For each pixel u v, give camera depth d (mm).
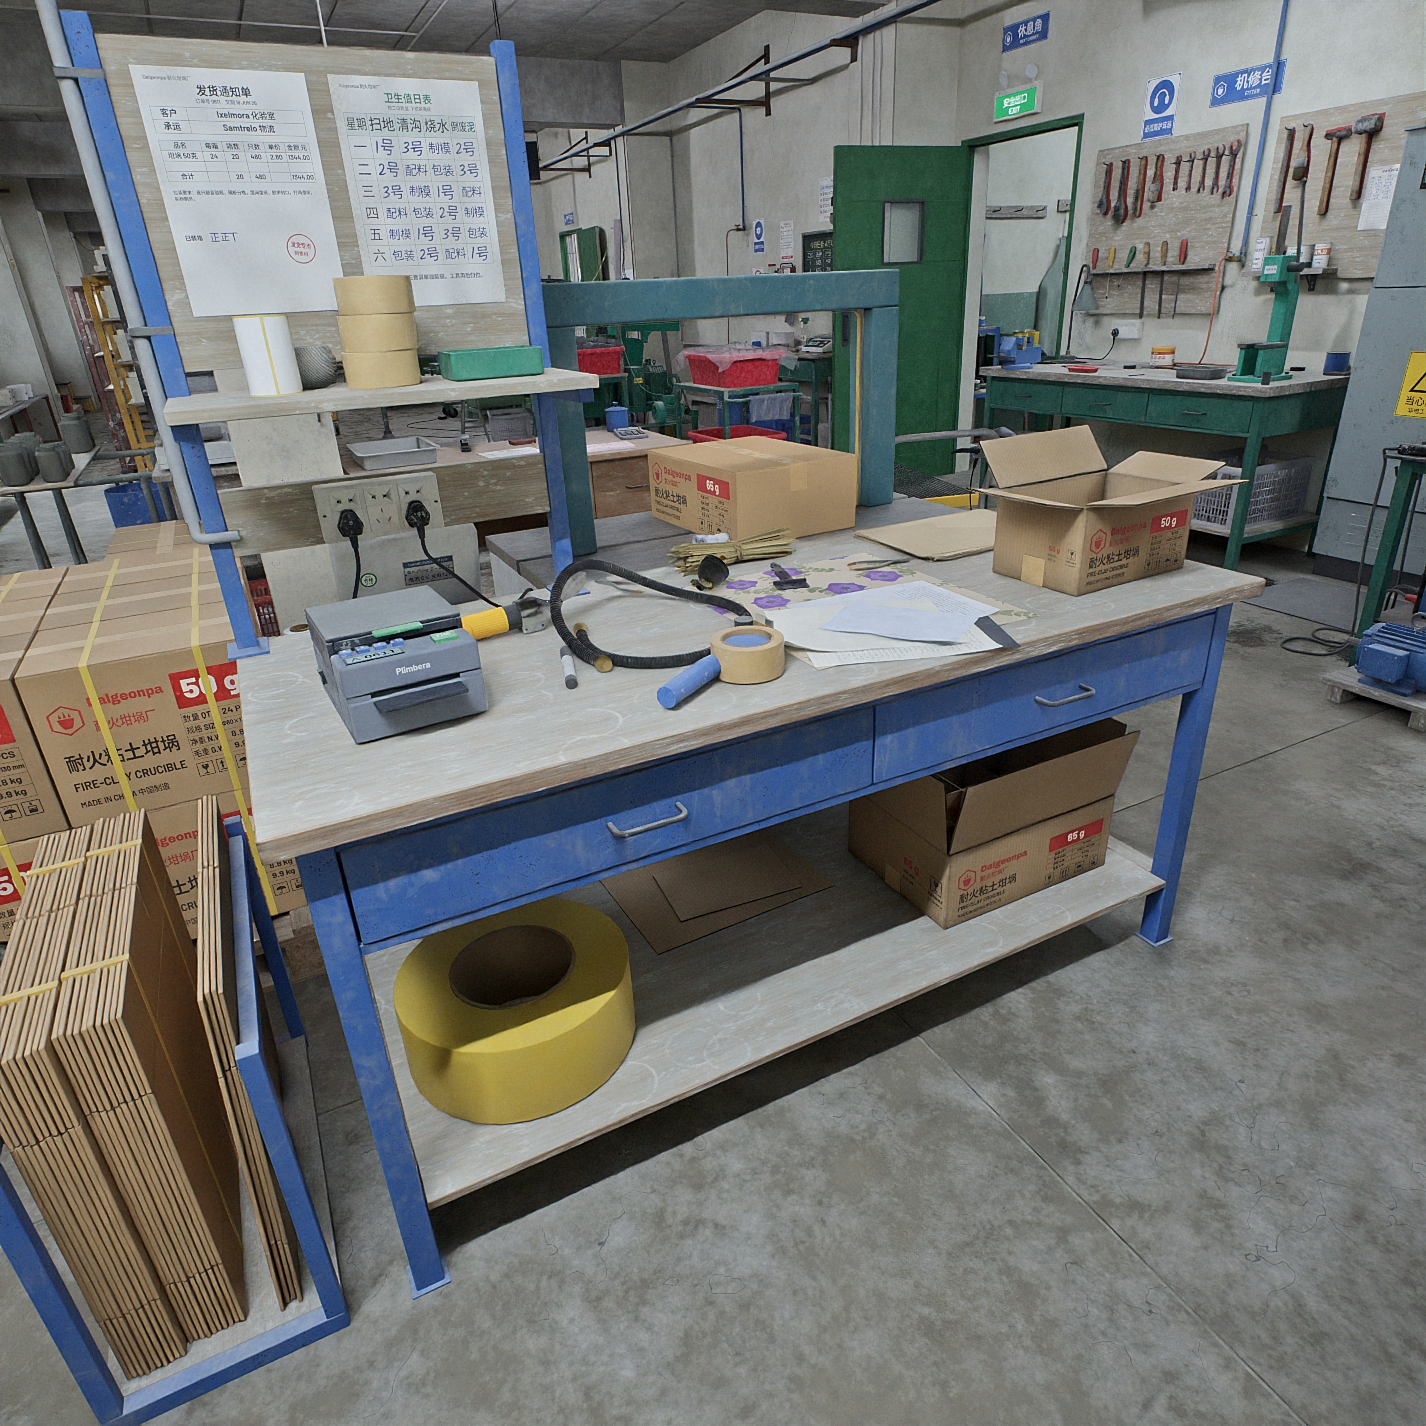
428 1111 1401
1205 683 1669
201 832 1390
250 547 1435
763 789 1275
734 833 1282
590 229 10969
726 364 5804
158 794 1732
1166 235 4681
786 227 7646
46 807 1654
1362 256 3924
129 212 1225
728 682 1277
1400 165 3480
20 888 1680
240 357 1346
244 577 2193
